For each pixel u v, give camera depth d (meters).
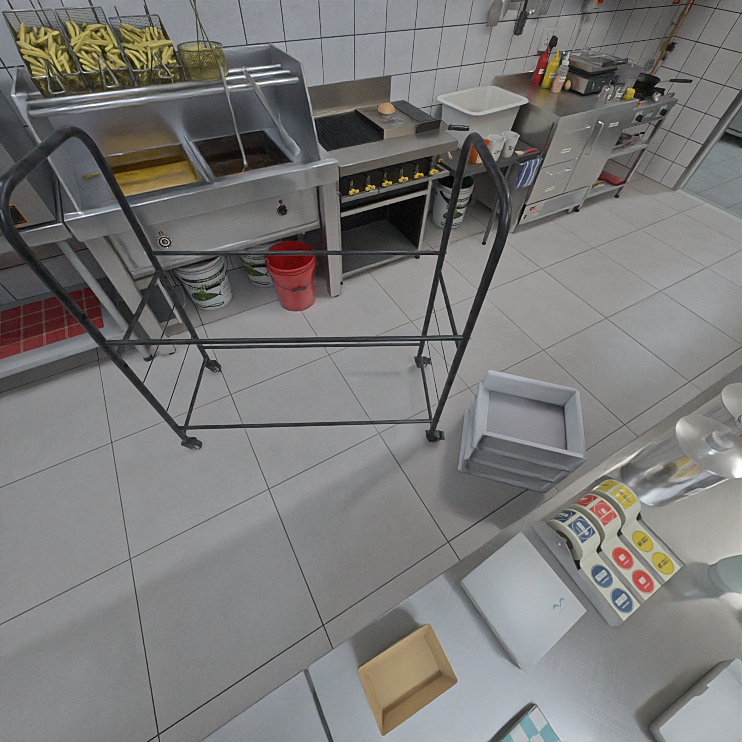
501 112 2.356
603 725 0.581
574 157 2.633
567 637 0.648
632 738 0.573
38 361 1.813
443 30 2.191
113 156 1.797
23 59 1.326
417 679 0.582
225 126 1.951
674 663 0.631
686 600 0.689
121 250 1.663
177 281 2.380
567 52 2.604
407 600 0.675
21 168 0.869
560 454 1.444
